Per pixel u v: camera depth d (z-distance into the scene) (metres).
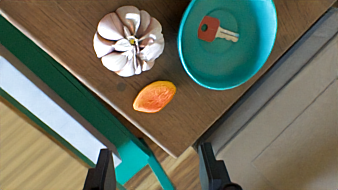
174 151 0.350
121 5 0.267
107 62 0.257
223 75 0.317
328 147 0.642
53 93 0.920
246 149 0.561
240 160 0.567
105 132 1.066
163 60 0.301
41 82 0.898
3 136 0.392
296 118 0.575
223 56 0.314
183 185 1.499
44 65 0.909
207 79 0.306
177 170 1.449
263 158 0.583
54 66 0.922
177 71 0.312
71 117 0.894
